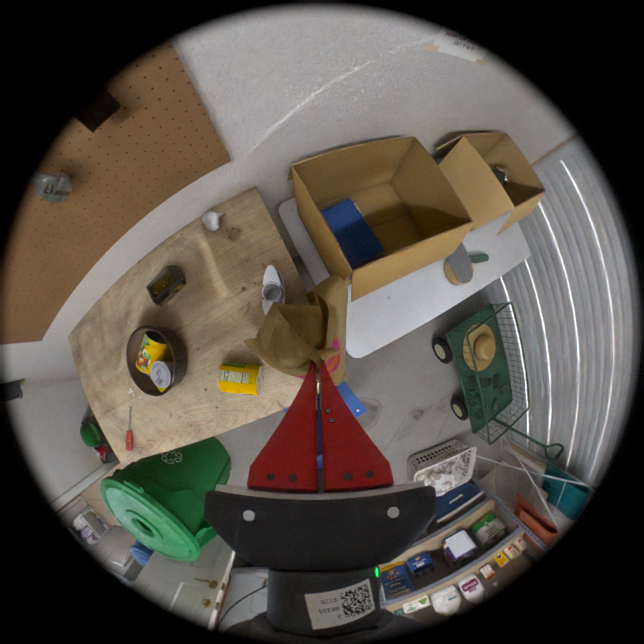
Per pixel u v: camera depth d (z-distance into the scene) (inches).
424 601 19.09
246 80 7.61
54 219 6.36
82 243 10.67
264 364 21.23
